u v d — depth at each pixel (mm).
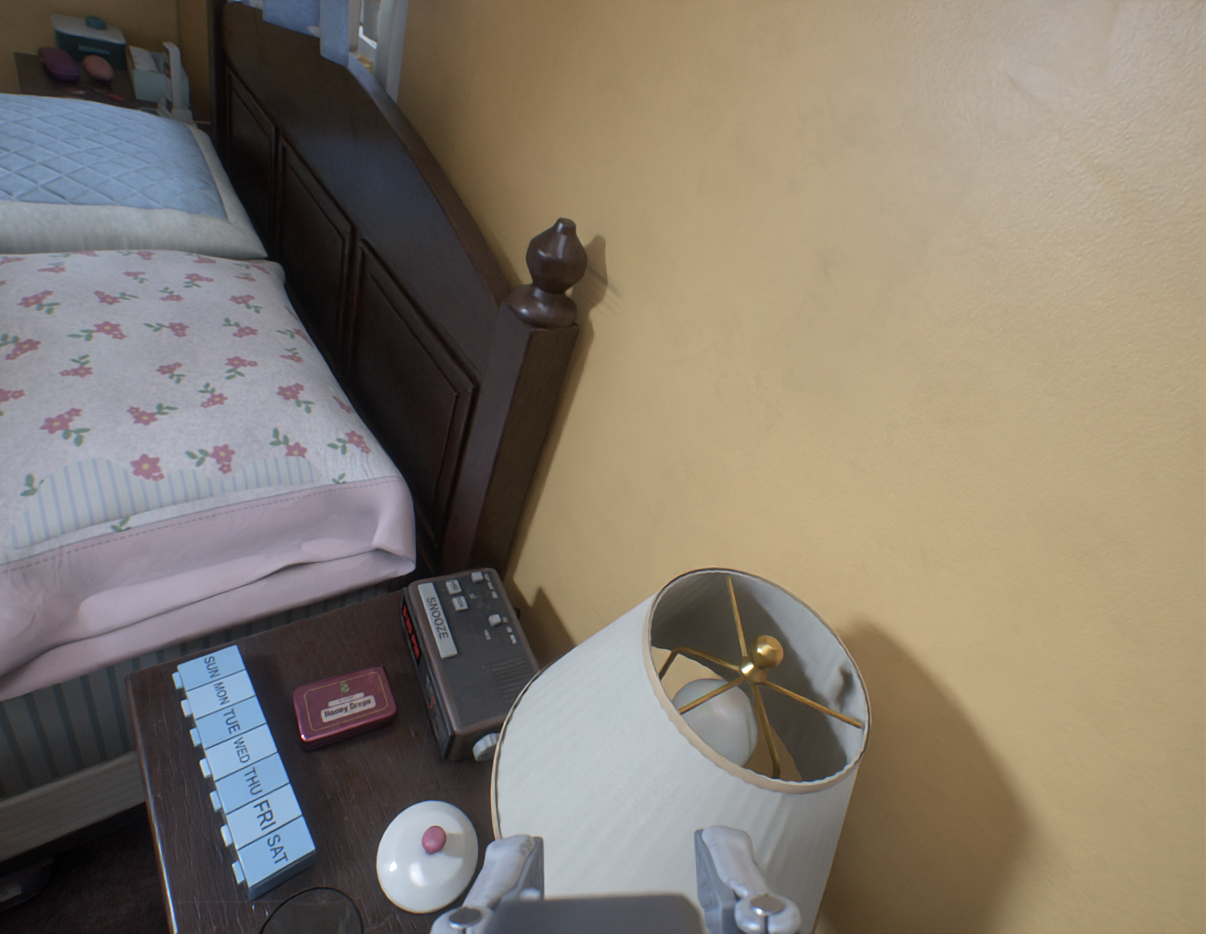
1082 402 361
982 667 424
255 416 786
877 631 479
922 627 451
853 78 434
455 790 625
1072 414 365
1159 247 327
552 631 838
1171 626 345
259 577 756
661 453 631
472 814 613
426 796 613
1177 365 328
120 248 1074
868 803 506
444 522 920
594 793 346
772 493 535
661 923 62
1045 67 352
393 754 633
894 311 435
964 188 391
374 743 635
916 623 454
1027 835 417
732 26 500
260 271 1077
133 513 690
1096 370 354
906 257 424
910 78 406
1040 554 388
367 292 1018
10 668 596
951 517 425
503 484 774
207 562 741
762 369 525
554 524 797
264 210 1419
